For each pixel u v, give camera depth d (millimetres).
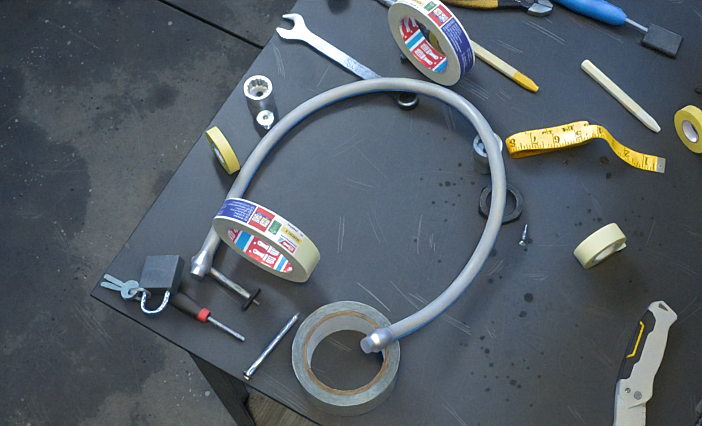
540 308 1015
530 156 1090
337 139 1094
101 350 1905
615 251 1044
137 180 2063
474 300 1018
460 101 1062
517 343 999
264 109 1089
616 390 973
